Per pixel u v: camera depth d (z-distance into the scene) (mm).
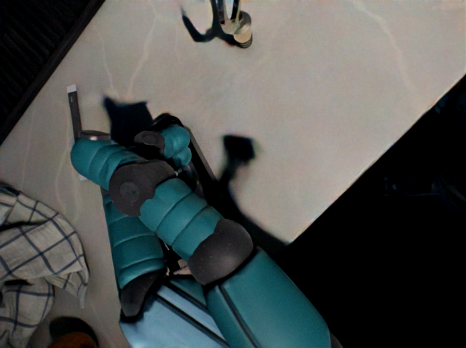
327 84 263
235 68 282
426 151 1065
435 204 1057
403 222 1079
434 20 245
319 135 264
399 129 250
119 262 76
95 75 315
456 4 242
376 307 1096
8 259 296
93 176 76
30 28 329
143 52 303
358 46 258
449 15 243
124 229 81
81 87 319
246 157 279
